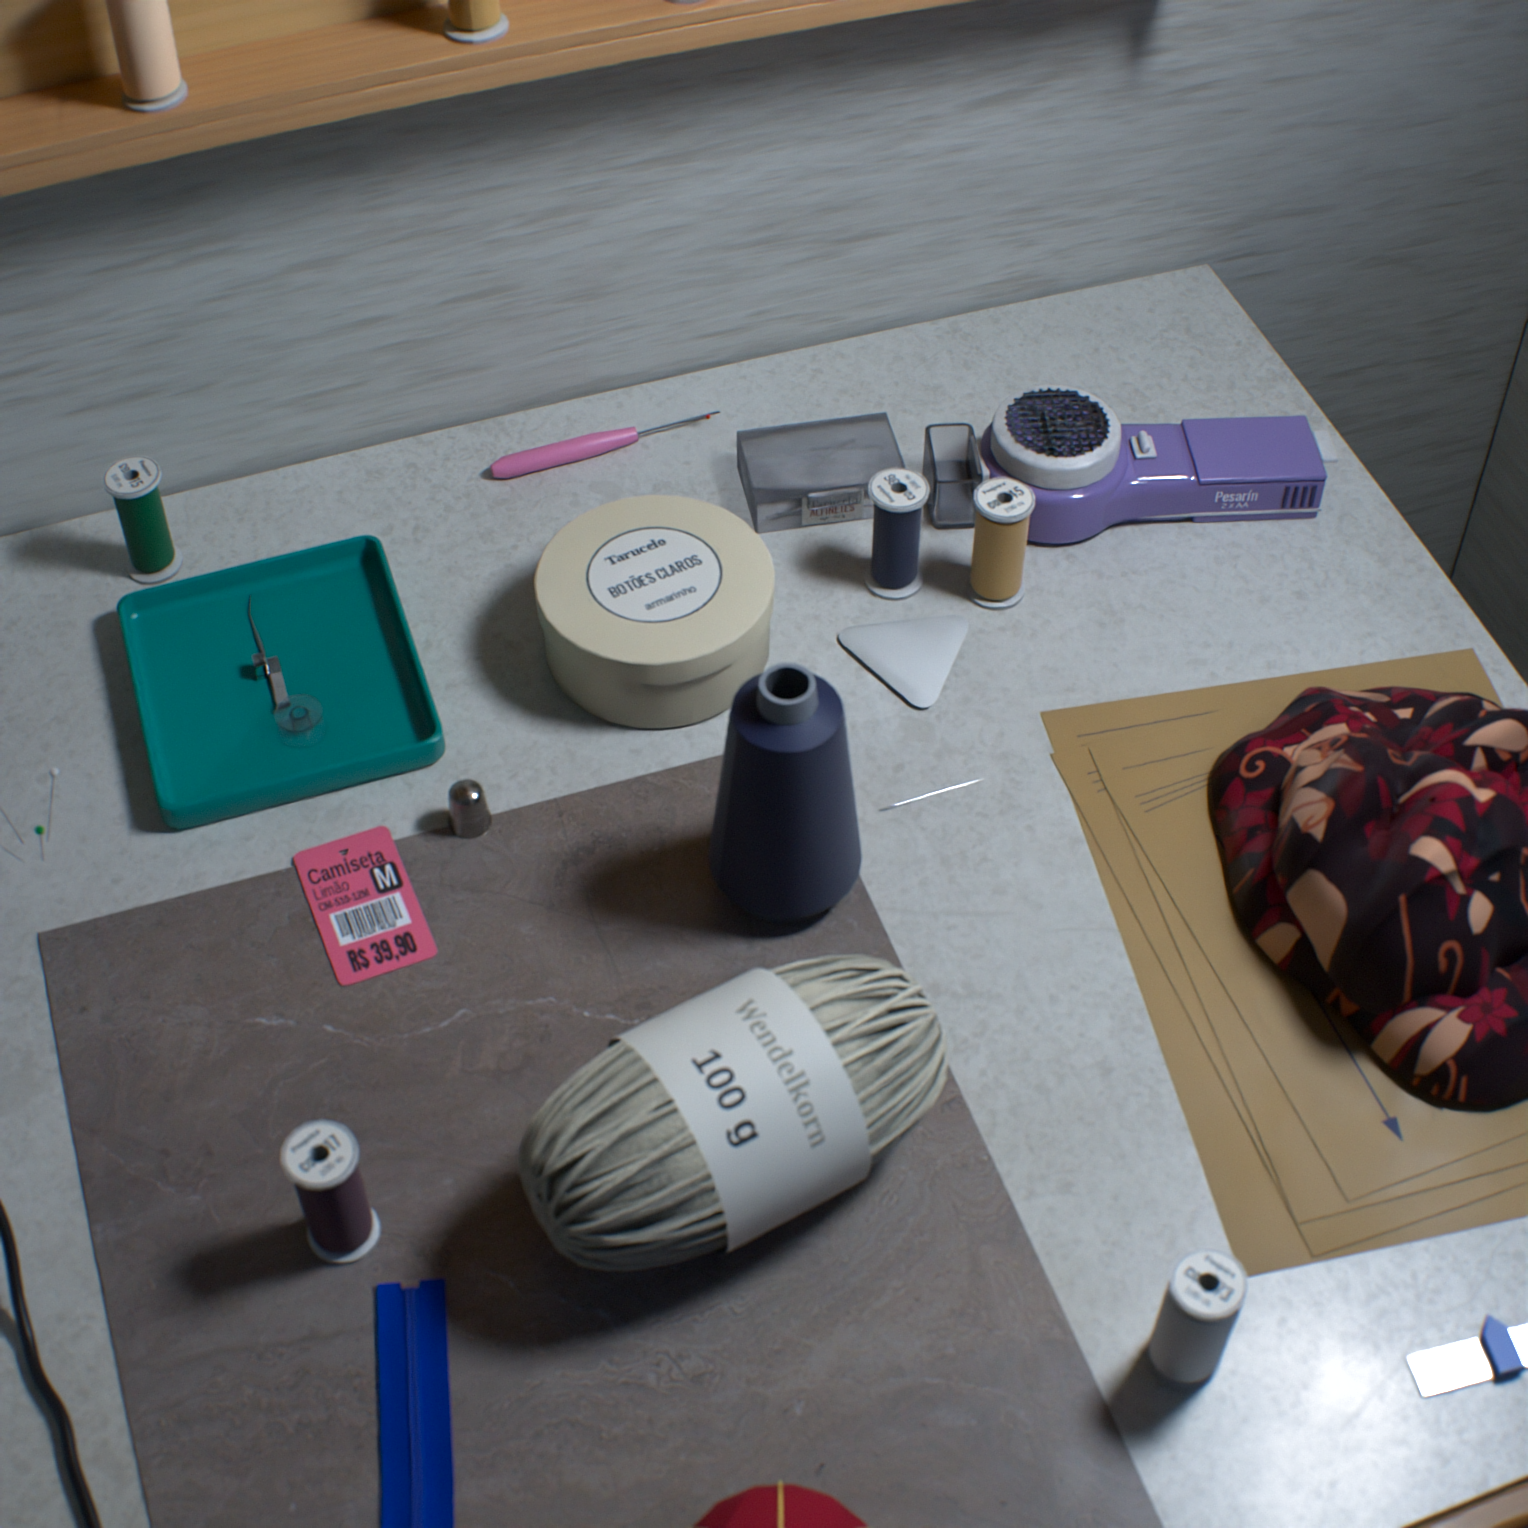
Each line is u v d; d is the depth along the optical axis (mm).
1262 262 1164
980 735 936
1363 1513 713
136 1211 791
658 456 1050
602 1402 744
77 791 921
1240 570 999
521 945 868
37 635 980
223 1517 716
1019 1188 797
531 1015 847
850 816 845
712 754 931
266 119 844
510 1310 767
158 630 975
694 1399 744
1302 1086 821
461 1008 849
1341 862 818
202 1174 802
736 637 914
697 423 1065
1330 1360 750
